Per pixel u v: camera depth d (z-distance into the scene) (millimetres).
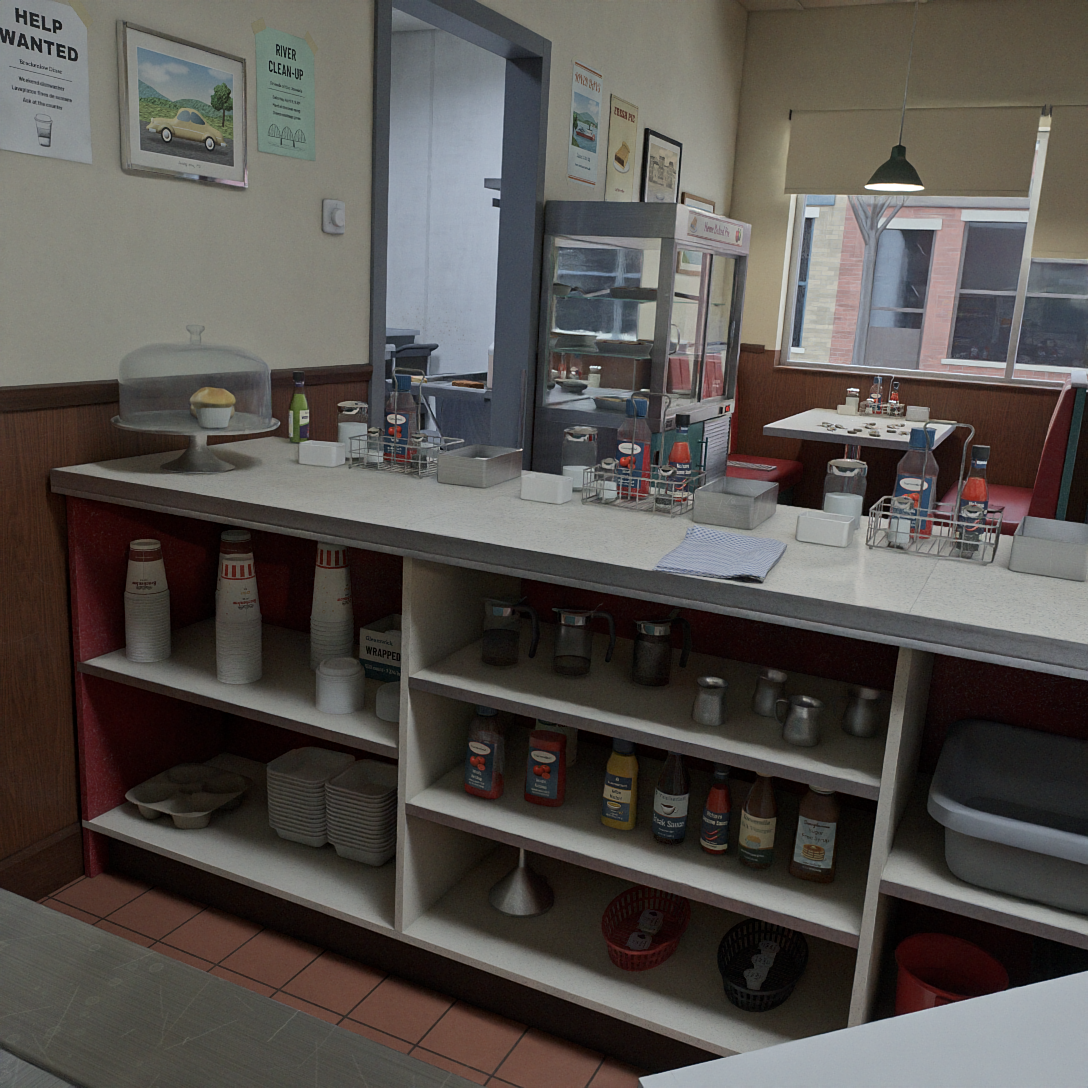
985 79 5227
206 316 2450
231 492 1977
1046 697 1802
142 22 2169
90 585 2212
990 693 1841
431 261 6752
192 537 2458
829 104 5558
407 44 6547
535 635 1893
